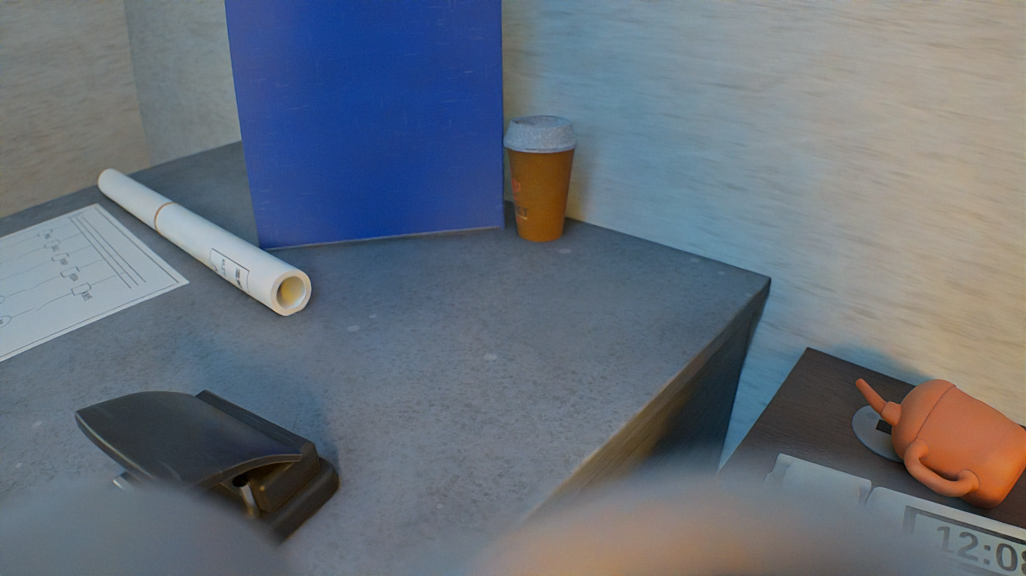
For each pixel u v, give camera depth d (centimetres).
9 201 139.0
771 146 53.9
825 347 57.3
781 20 48.6
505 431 39.8
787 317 59.1
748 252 59.6
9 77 129.2
